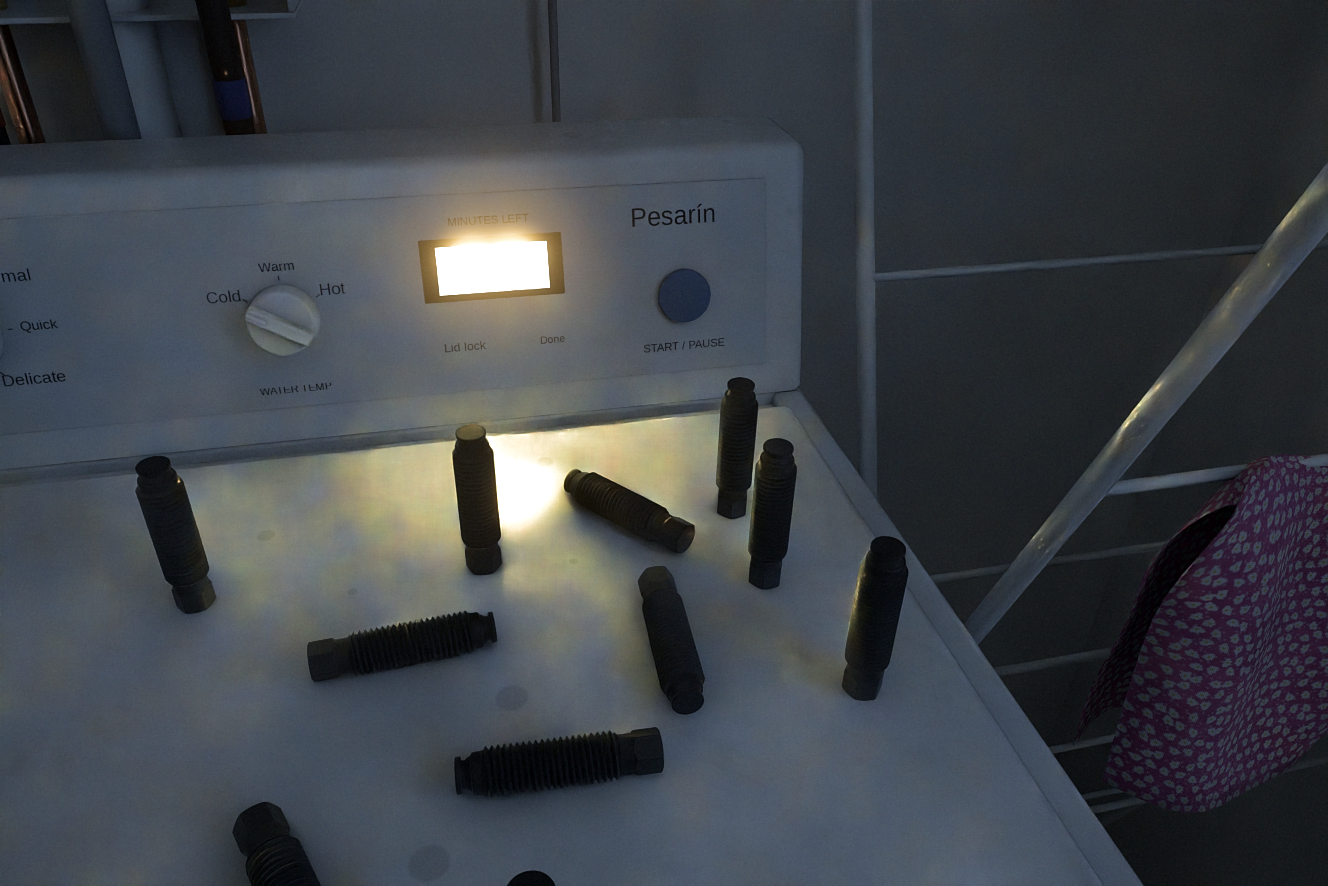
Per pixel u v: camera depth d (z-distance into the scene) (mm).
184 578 456
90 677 435
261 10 650
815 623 476
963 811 388
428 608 478
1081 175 943
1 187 547
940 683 445
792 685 442
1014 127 899
